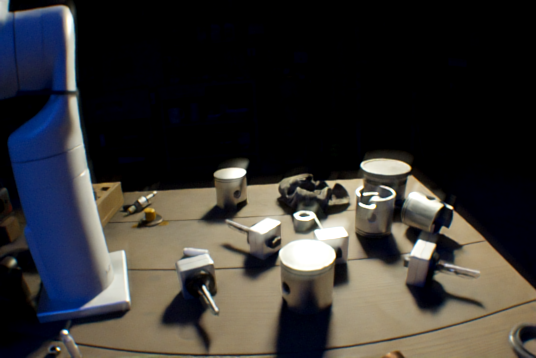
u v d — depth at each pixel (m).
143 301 0.369
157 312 0.351
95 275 0.352
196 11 3.452
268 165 3.511
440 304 0.327
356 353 0.282
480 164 3.181
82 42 3.413
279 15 3.492
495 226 1.952
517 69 3.426
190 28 3.515
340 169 3.268
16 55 0.245
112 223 0.570
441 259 0.408
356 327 0.315
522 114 3.474
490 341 0.256
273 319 0.338
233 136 3.402
